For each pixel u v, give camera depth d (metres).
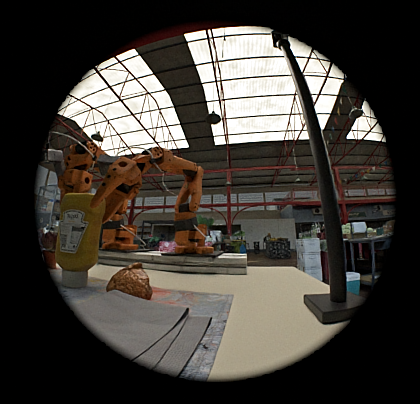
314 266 3.121
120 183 0.251
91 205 0.216
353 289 1.951
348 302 0.133
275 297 0.207
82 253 0.206
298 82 0.215
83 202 0.221
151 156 0.301
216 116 5.079
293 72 0.223
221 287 0.263
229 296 0.215
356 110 4.306
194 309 0.169
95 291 0.199
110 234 0.430
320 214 13.296
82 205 0.220
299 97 0.213
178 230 0.394
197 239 0.433
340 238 0.154
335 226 0.158
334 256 0.152
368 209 12.704
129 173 0.256
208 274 0.370
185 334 0.114
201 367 0.078
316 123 0.191
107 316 0.123
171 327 0.120
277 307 0.173
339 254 0.150
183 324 0.128
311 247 3.233
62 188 0.297
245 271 0.364
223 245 5.466
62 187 0.293
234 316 0.154
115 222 0.434
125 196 0.279
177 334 0.112
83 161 0.315
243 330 0.126
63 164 0.293
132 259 0.435
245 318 0.149
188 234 0.416
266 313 0.158
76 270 0.200
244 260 0.371
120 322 0.118
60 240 0.207
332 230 0.159
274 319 0.143
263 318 0.147
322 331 0.109
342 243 0.153
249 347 0.101
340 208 13.197
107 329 0.103
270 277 0.332
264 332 0.121
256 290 0.243
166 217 20.243
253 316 0.153
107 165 0.298
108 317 0.122
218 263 0.382
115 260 0.437
